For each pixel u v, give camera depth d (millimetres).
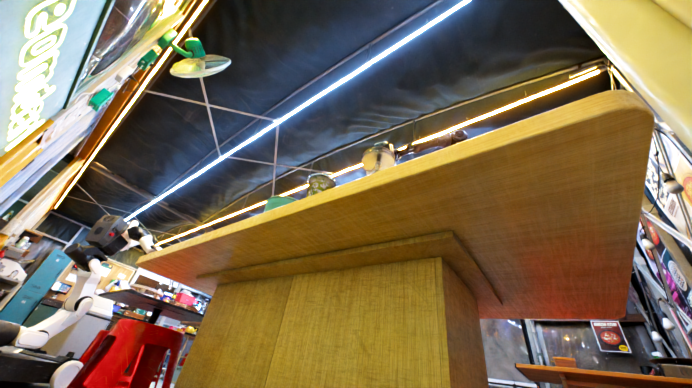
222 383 934
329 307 829
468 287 826
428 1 2059
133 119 3759
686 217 1522
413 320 649
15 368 1791
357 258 796
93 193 5669
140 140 3964
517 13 1879
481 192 502
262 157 3976
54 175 4660
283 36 2480
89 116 2802
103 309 3543
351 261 821
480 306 943
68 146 3108
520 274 737
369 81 2686
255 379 852
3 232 3269
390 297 720
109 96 1682
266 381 821
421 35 2230
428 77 2431
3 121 939
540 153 410
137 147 4079
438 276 671
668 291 2053
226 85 3076
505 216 547
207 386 973
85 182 5442
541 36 1934
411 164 512
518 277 753
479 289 824
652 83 152
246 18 2468
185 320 3193
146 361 1332
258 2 2346
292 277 1017
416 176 498
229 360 977
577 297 791
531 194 484
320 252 851
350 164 3809
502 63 2210
